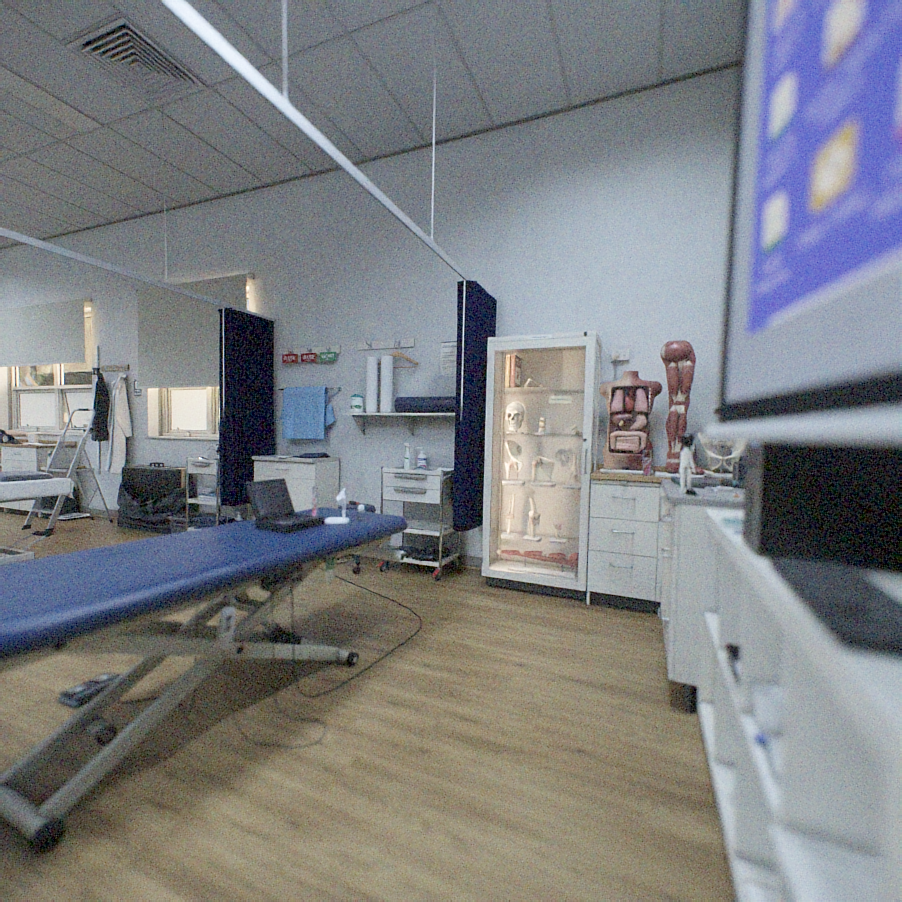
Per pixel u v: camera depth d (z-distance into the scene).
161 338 5.235
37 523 5.398
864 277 0.523
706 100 3.134
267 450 4.559
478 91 3.324
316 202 4.424
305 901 1.120
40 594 1.251
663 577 2.598
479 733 1.746
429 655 2.348
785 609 0.780
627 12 2.714
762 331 0.768
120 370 5.631
